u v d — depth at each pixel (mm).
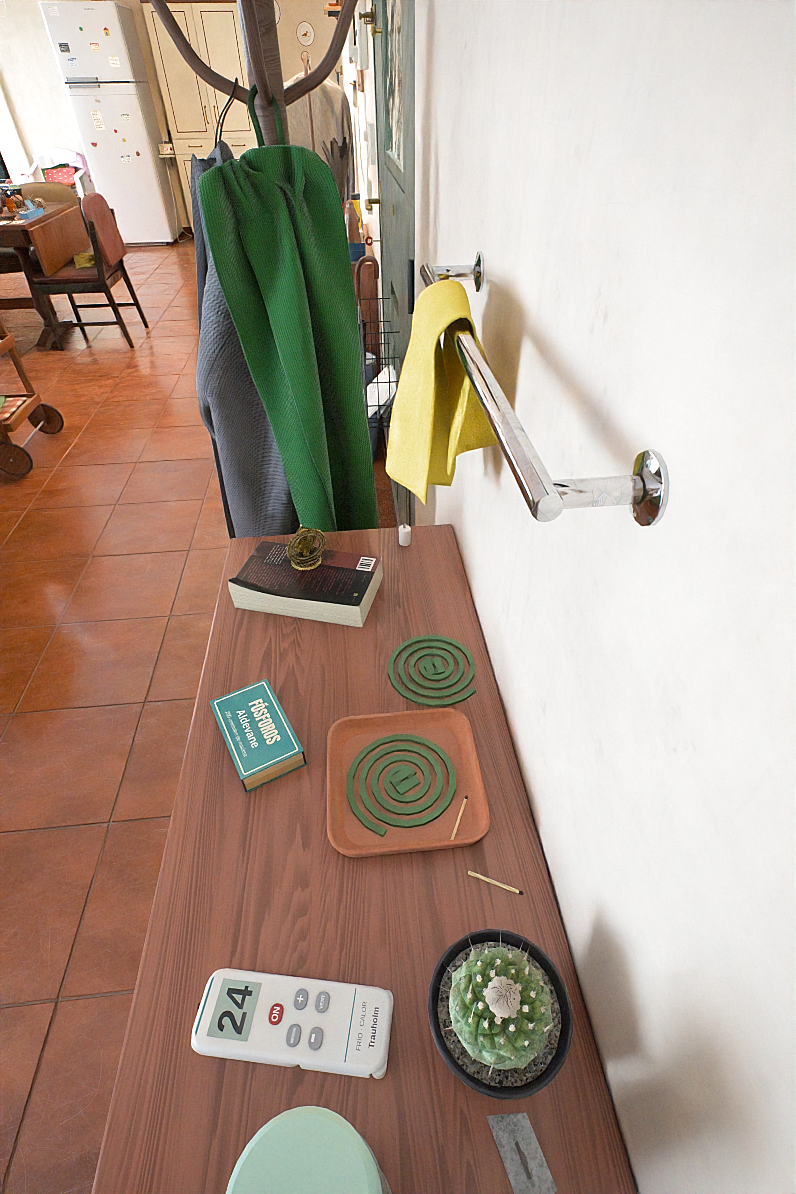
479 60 547
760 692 217
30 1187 976
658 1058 326
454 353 511
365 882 510
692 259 238
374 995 429
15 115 6121
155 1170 377
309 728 631
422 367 525
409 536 865
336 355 906
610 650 350
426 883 508
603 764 374
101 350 3997
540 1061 344
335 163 2215
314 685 675
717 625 240
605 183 310
